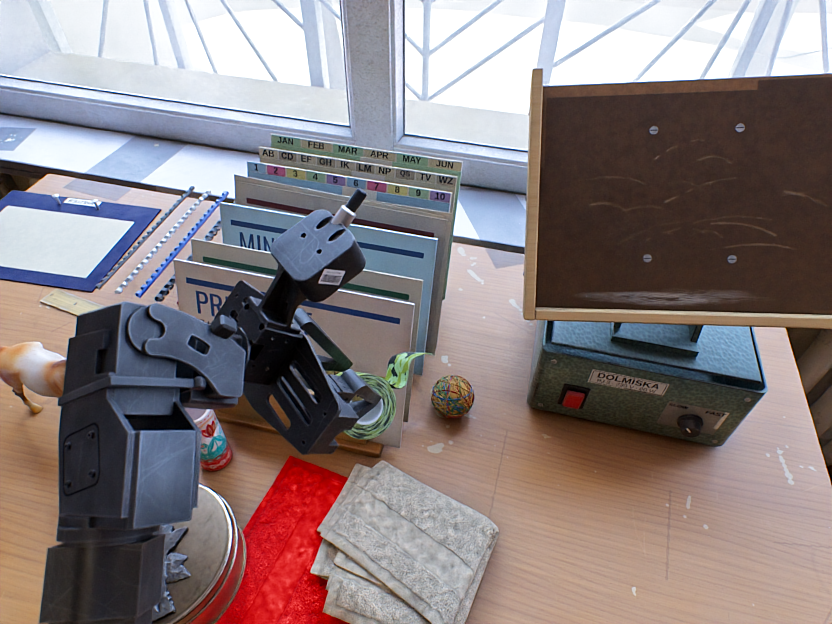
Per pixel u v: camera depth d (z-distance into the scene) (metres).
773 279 0.616
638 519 0.665
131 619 0.267
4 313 0.877
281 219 0.722
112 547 0.271
